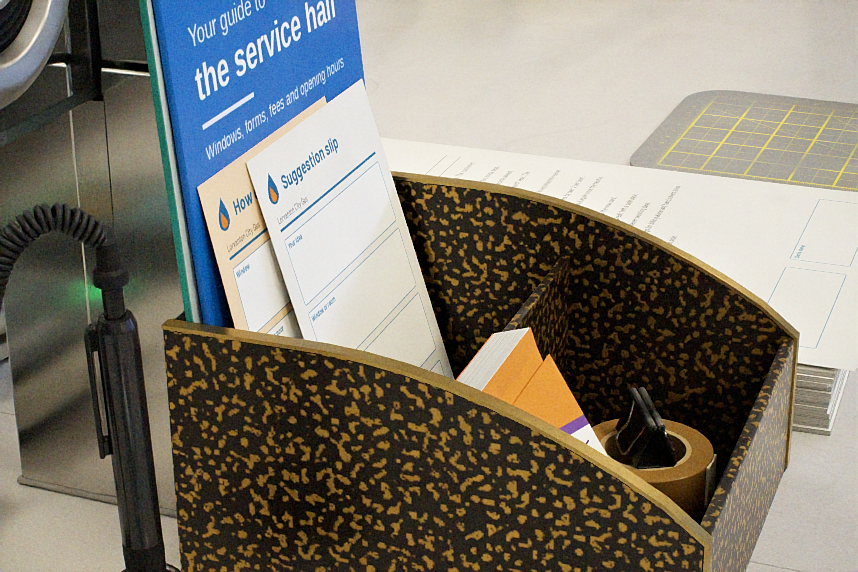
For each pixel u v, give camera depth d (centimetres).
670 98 117.2
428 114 114.4
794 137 108.7
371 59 125.9
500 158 97.4
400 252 71.7
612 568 57.1
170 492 68.5
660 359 71.7
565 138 109.8
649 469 67.1
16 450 73.8
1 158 65.6
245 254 61.4
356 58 70.5
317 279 65.2
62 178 64.9
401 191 72.9
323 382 58.2
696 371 71.3
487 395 56.7
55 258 66.4
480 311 73.7
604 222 70.3
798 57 125.8
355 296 67.6
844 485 70.7
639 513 55.9
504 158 97.4
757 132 109.6
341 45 69.1
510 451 56.7
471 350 74.6
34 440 70.2
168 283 64.8
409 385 57.1
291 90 65.2
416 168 96.1
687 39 130.1
